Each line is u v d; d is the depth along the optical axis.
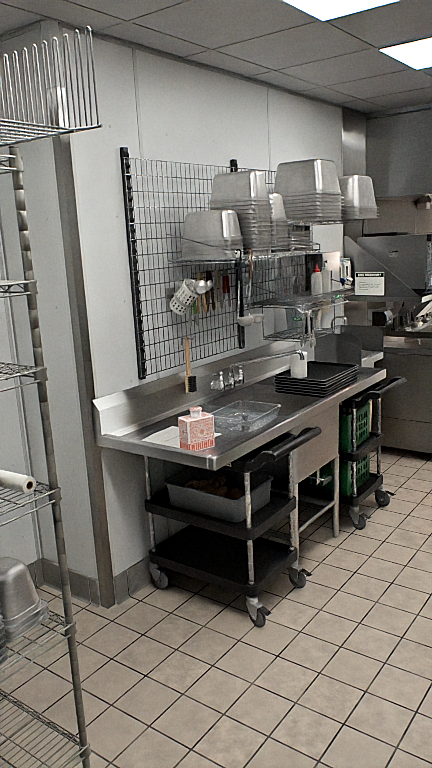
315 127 4.485
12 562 1.867
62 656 2.865
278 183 3.750
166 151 3.250
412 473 4.755
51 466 1.760
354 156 5.036
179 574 3.507
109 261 3.000
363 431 4.063
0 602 1.695
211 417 2.792
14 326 3.173
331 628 2.961
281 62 3.468
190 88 3.356
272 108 4.014
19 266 3.051
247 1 2.530
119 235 3.037
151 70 3.108
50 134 1.327
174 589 3.361
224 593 3.298
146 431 3.108
